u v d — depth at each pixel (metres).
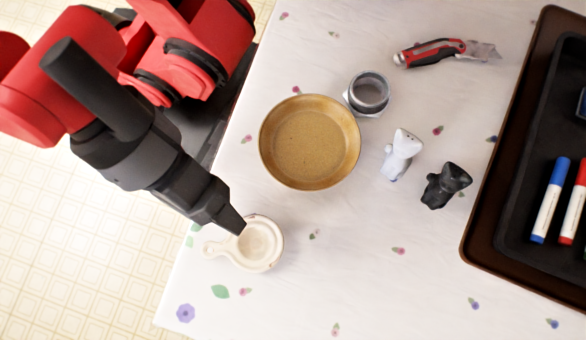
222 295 0.618
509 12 0.712
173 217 1.400
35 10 1.610
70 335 1.322
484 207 0.628
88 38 0.385
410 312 0.604
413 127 0.669
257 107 0.686
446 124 0.668
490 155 0.654
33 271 1.373
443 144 0.661
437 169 0.651
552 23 0.696
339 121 0.667
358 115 0.667
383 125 0.671
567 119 0.652
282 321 0.607
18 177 1.452
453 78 0.686
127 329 1.321
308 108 0.674
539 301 0.600
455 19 0.711
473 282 0.610
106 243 1.387
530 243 0.609
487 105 0.673
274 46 0.711
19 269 1.377
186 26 0.781
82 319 1.332
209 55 0.836
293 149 0.662
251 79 0.698
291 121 0.673
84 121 0.389
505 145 0.650
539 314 0.596
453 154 0.656
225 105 1.304
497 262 0.609
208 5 0.806
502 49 0.696
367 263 0.622
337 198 0.646
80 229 1.401
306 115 0.674
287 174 0.652
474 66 0.690
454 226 0.630
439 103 0.677
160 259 1.369
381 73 0.692
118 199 1.421
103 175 0.445
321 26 0.717
